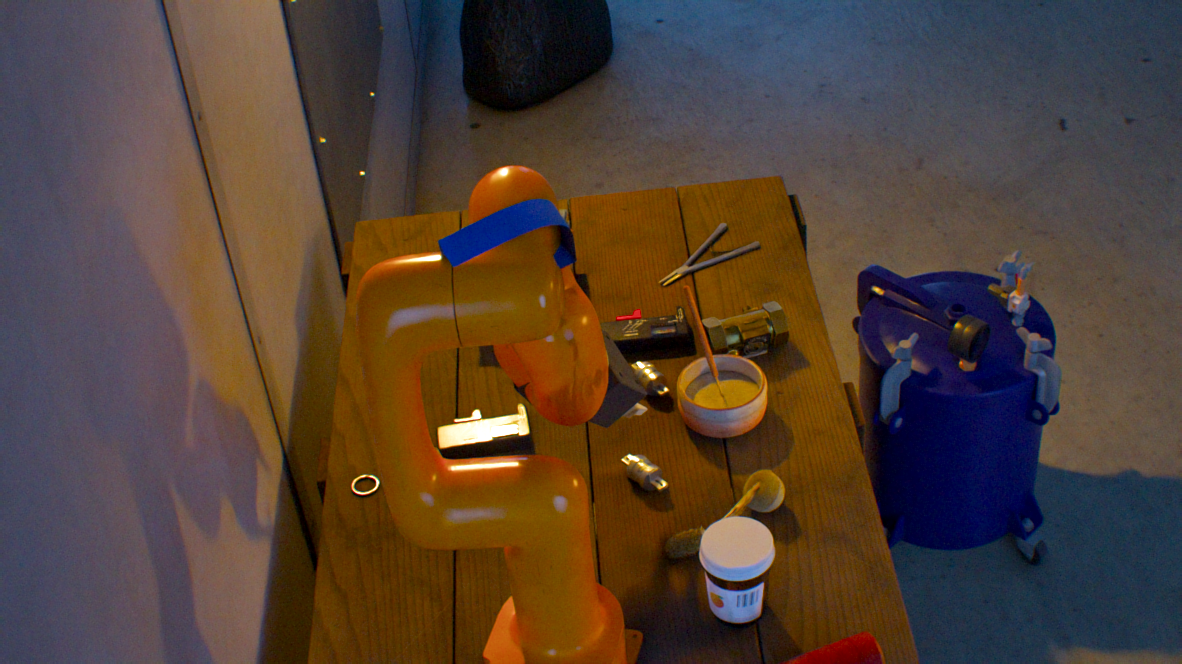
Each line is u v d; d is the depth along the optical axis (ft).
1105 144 11.036
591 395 4.691
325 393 6.968
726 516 5.263
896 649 4.824
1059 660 7.330
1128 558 7.812
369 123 9.119
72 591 3.437
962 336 7.053
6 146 3.314
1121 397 8.824
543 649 4.622
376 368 4.066
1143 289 9.621
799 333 6.162
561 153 11.572
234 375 5.282
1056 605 7.617
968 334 7.037
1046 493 8.266
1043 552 7.777
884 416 7.295
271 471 5.690
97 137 3.992
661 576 5.184
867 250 10.234
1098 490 8.238
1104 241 10.075
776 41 12.712
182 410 4.573
